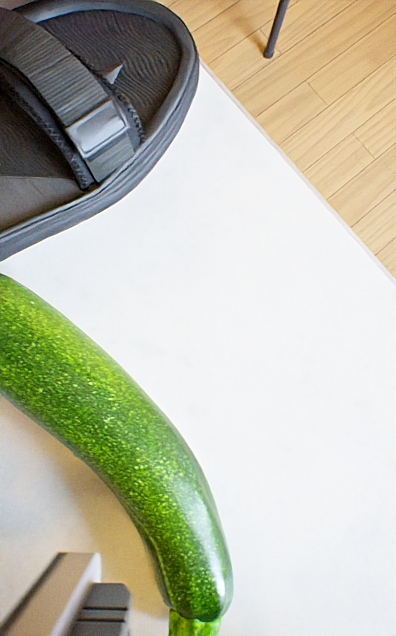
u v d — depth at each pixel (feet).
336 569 0.946
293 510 0.955
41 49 0.826
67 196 0.921
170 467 0.805
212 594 0.806
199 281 1.006
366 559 0.957
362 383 1.014
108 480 0.816
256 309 1.012
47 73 0.813
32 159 0.926
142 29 0.985
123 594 0.288
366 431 0.998
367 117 3.928
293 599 0.928
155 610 0.895
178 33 0.978
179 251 1.011
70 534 0.898
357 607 0.940
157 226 1.014
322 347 1.016
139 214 1.014
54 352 0.793
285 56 3.927
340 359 1.016
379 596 0.948
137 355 0.966
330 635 0.925
